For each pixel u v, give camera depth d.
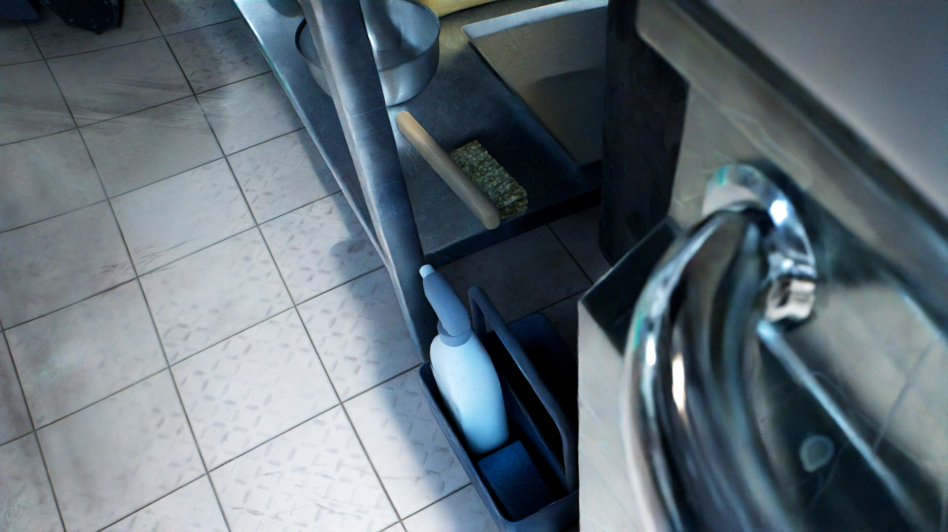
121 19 1.191
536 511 0.859
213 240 1.011
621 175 0.580
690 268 0.131
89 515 0.822
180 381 0.911
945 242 0.090
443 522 0.882
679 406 0.119
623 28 0.458
